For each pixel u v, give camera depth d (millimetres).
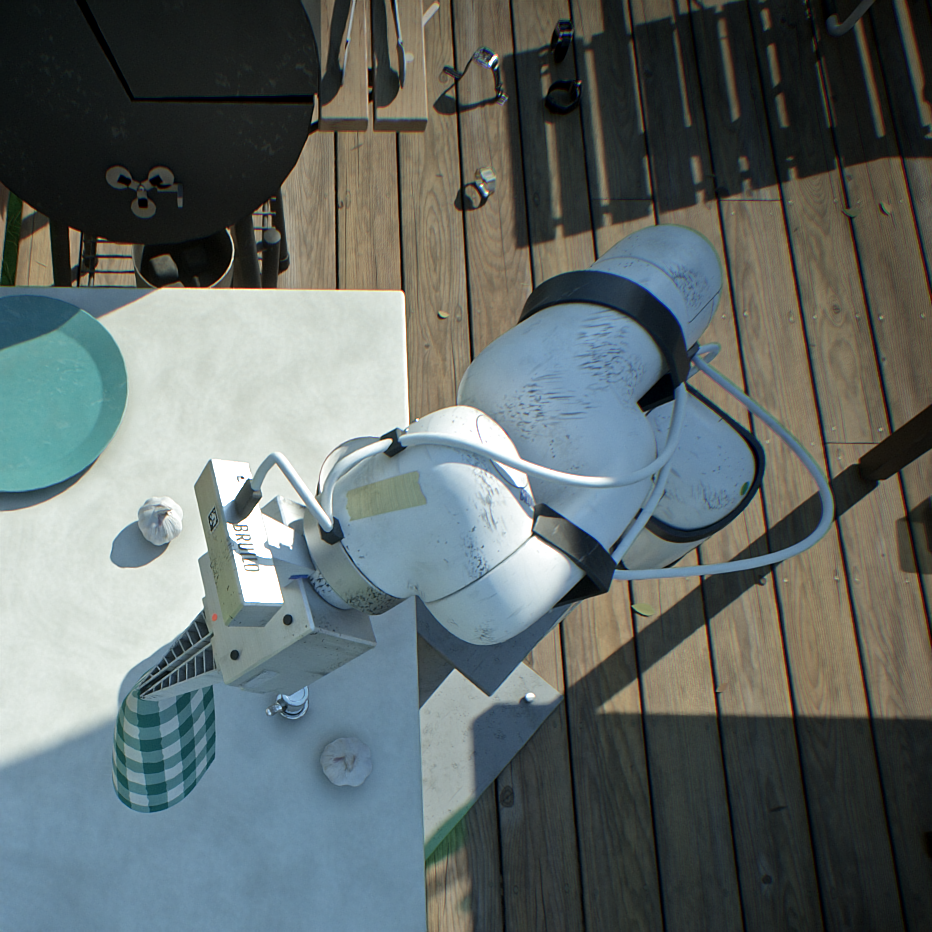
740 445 572
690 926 1557
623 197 1965
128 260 1939
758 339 1866
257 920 852
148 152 1022
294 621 487
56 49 905
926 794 1611
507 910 1568
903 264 1910
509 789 1624
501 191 1974
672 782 1624
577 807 1614
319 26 925
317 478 974
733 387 544
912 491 1769
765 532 1761
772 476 1782
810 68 2053
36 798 886
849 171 1975
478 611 444
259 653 505
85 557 953
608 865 1586
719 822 1603
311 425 991
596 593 462
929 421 1597
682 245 503
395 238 1945
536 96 2043
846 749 1635
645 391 504
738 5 2104
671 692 1668
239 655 517
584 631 1702
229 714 906
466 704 1654
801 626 1699
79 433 986
